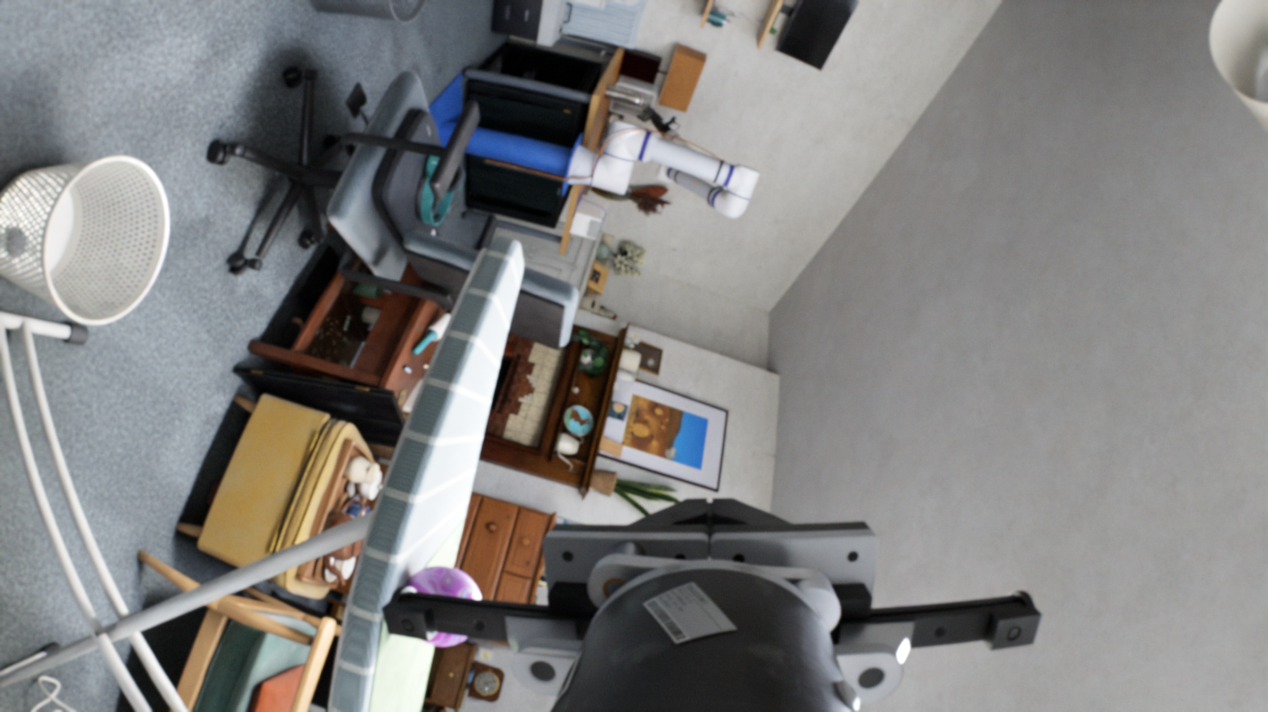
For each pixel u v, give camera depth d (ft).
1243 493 1.629
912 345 7.113
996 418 4.997
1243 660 1.239
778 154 9.524
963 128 6.122
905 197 7.884
